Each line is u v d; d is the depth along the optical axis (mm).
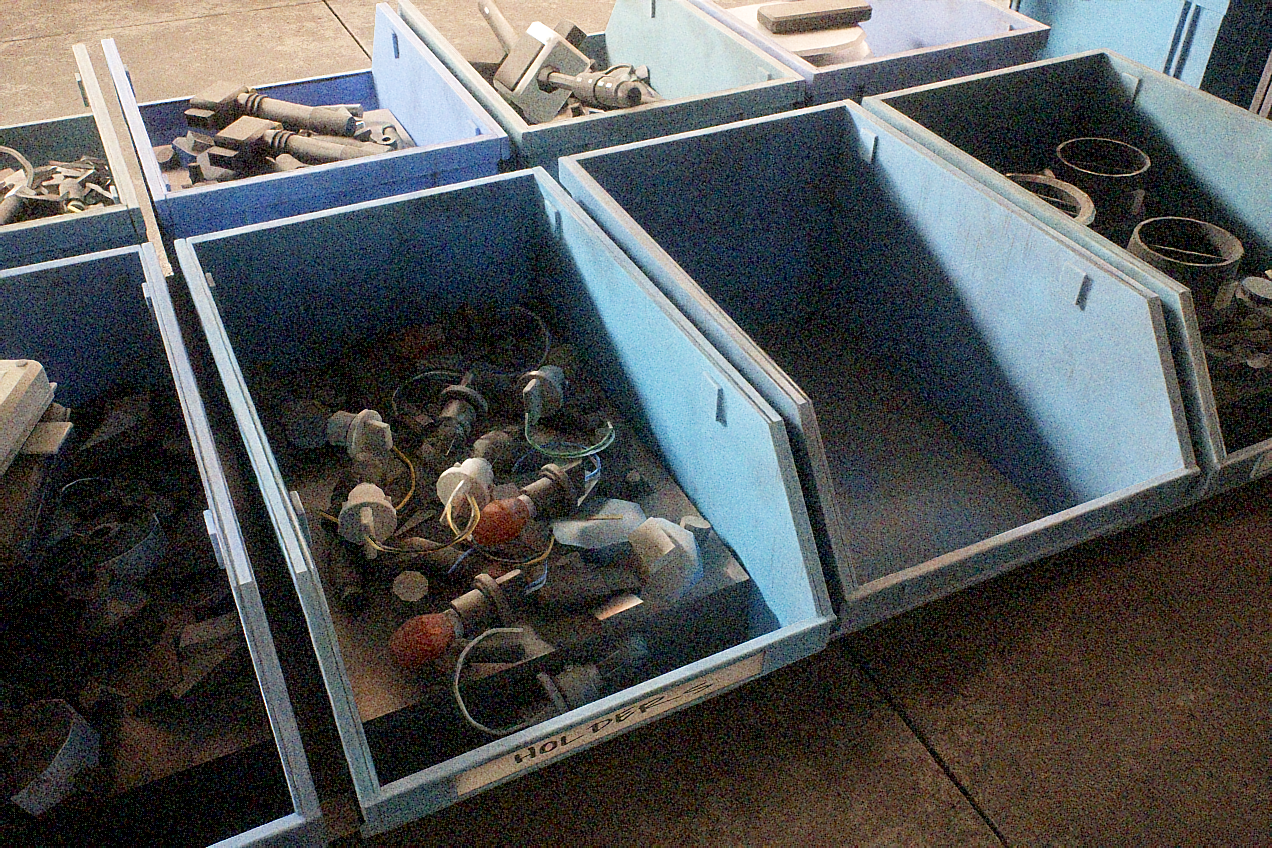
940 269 839
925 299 865
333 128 1031
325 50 1792
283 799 577
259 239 734
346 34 1848
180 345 628
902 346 909
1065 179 914
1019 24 1048
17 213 912
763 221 923
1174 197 954
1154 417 690
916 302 876
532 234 825
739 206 903
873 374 935
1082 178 903
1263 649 852
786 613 618
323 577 642
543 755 543
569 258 777
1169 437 684
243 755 546
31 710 550
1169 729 795
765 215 920
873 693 816
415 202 768
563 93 1018
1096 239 727
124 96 893
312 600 495
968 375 842
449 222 788
